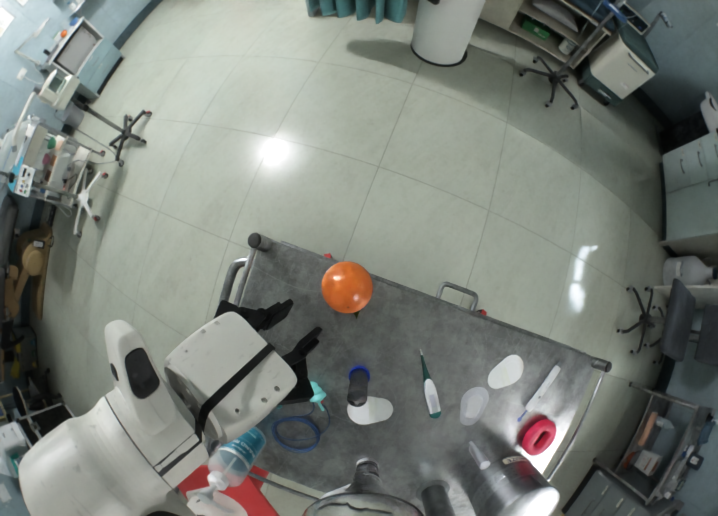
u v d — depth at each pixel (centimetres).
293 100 136.5
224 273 132.8
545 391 43.8
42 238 123.0
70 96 61.6
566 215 133.3
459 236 133.0
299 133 135.5
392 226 133.2
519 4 99.8
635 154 135.5
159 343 131.2
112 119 138.6
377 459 45.0
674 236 112.8
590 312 131.0
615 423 127.1
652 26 54.0
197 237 133.5
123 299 132.3
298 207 133.8
